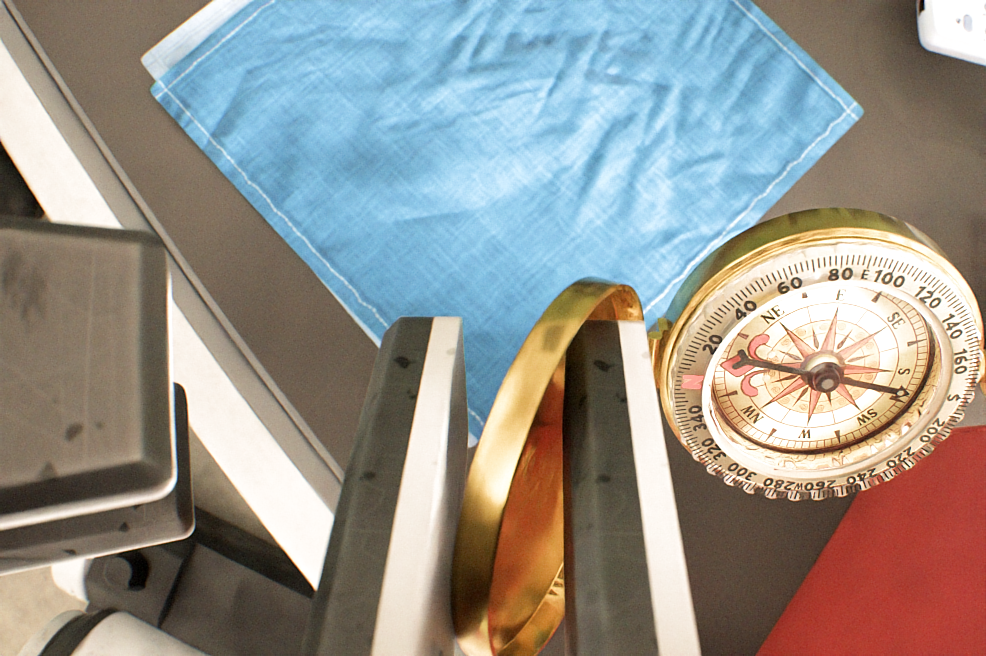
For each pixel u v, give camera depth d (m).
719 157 0.423
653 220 0.413
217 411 0.390
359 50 0.403
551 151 0.411
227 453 0.388
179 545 0.939
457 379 0.094
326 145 0.394
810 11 0.446
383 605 0.062
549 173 0.409
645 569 0.068
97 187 0.393
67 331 0.055
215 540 0.966
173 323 0.392
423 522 0.070
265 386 0.393
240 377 0.392
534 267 0.401
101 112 0.382
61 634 0.567
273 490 0.389
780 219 0.116
